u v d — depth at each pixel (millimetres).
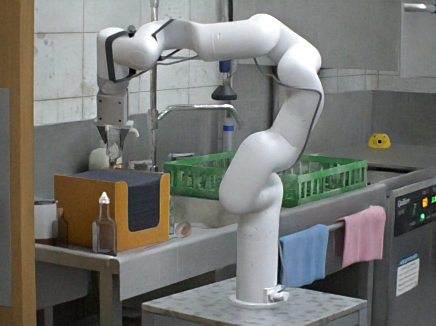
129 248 2770
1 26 1976
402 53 3759
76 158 3461
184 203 3591
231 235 2968
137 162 3567
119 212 2728
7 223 2015
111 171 2925
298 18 3938
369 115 5290
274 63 4008
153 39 2528
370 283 3855
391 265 3858
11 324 2040
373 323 3903
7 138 1993
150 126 3653
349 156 4748
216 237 2904
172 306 2578
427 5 3732
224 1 3467
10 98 1982
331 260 3710
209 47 2472
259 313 2528
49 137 3343
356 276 3921
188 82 4001
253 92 4259
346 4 3834
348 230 3409
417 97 5182
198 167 3582
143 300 3213
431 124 5160
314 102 2448
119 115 2619
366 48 3812
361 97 5198
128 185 2771
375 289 3886
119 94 2603
